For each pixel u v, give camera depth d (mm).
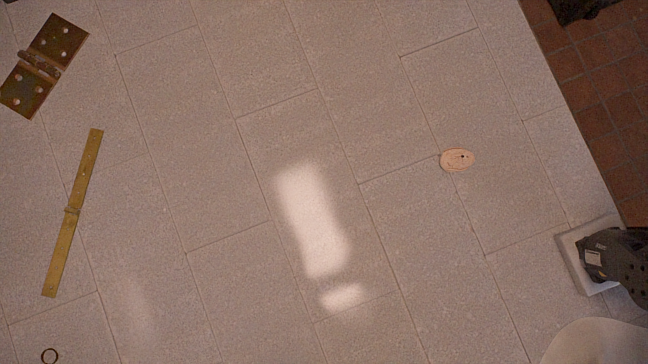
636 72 1353
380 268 516
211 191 526
